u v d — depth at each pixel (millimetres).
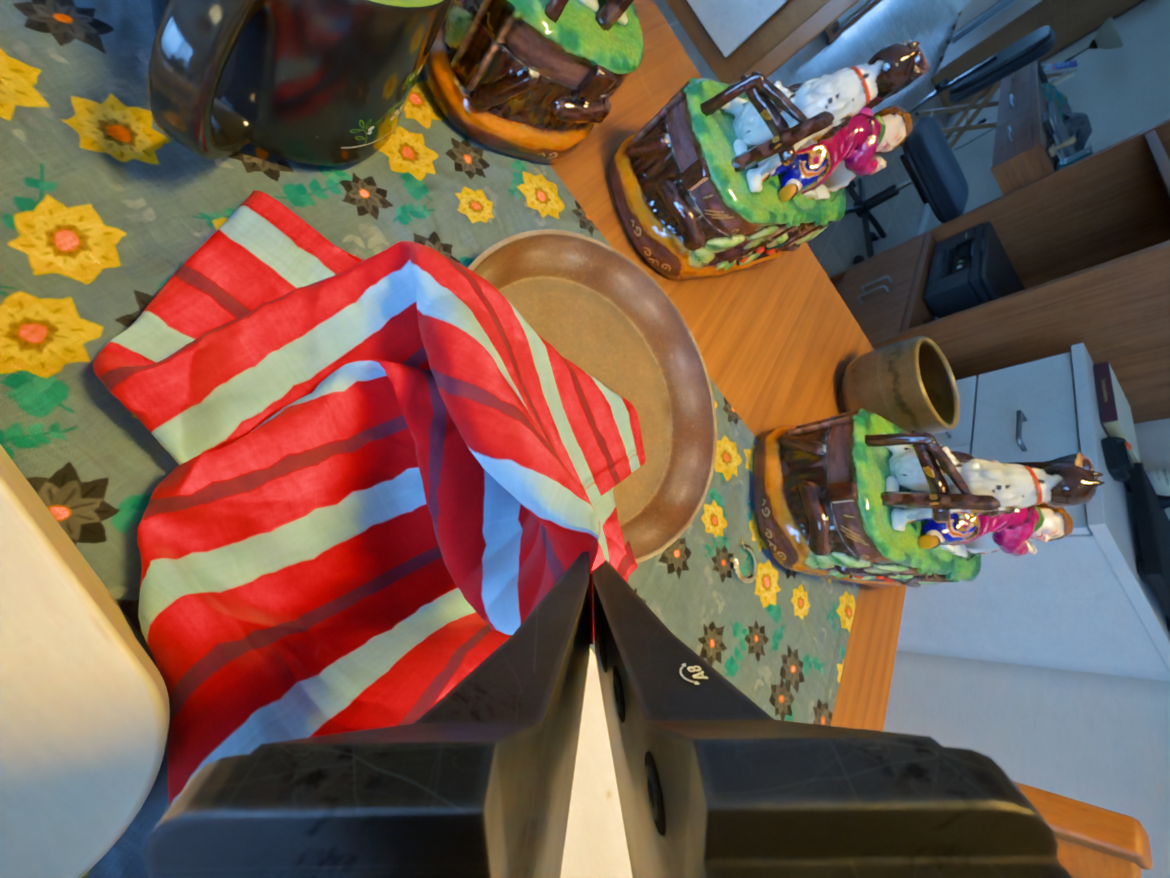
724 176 294
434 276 194
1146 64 2979
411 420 188
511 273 265
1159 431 1346
